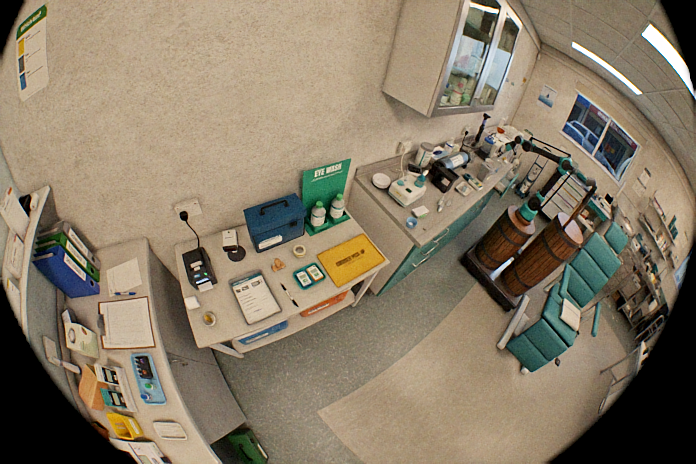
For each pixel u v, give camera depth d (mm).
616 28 395
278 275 921
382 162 1468
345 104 1026
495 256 1641
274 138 919
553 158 1224
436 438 603
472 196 1421
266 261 965
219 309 721
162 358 393
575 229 1082
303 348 1211
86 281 376
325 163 1192
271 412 764
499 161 1968
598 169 1911
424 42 807
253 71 697
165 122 599
